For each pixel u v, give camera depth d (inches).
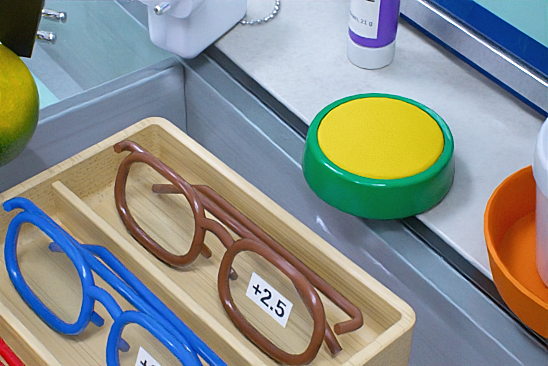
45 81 28.91
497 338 18.57
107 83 22.59
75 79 28.80
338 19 23.46
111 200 18.90
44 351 15.42
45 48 29.74
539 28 20.80
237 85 22.68
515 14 21.17
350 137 19.21
